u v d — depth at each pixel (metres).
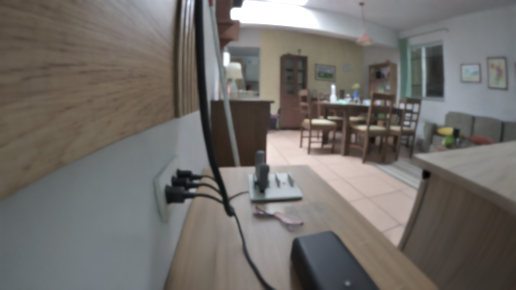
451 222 0.240
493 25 0.970
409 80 3.108
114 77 0.111
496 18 0.862
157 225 0.247
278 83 4.670
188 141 0.496
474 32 1.390
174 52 0.254
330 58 4.677
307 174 0.676
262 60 4.506
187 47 0.314
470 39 1.516
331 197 0.503
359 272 0.185
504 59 0.956
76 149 0.075
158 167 0.276
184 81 0.298
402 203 1.229
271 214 0.419
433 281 0.235
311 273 0.201
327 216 0.413
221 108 1.021
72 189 0.093
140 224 0.195
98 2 0.075
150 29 0.162
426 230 0.308
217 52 0.790
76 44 0.067
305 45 4.536
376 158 2.425
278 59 4.543
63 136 0.065
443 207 0.271
